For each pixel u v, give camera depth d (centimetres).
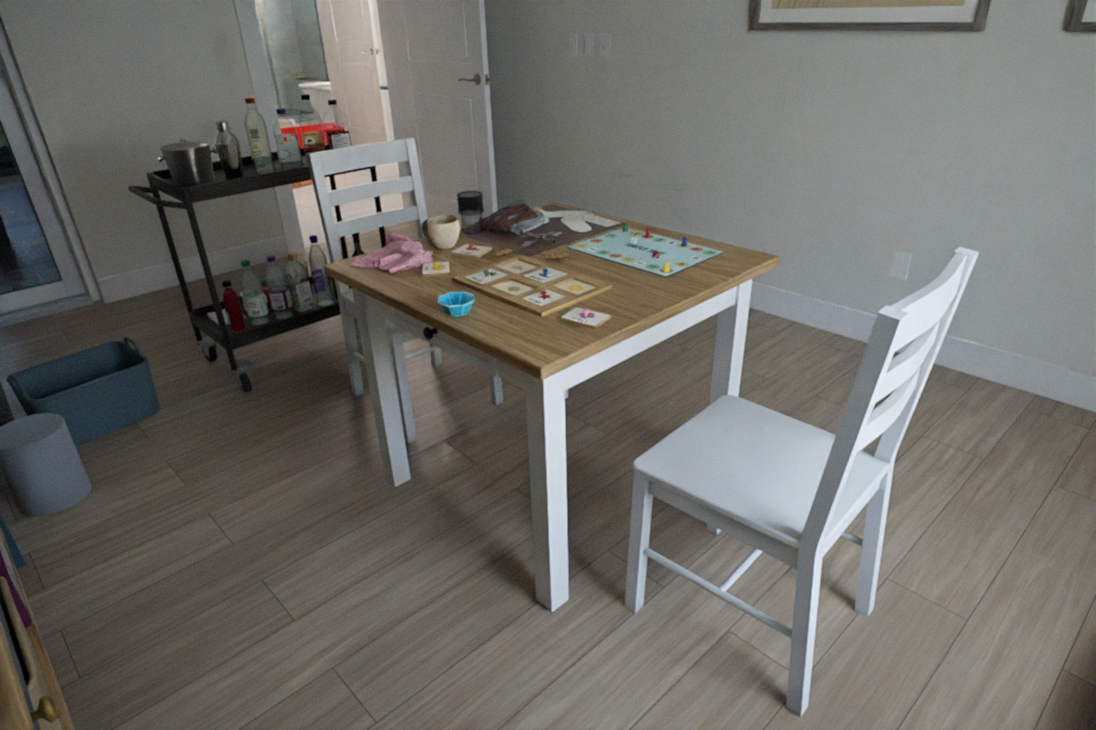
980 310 269.1
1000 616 171.4
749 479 149.4
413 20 420.3
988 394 265.0
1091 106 223.7
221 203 400.0
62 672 164.6
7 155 373.2
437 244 200.7
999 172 248.5
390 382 209.0
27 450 206.1
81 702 157.3
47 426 214.2
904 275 285.0
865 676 157.5
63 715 135.3
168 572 193.1
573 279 175.4
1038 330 257.0
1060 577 182.1
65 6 323.2
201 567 194.5
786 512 139.6
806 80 287.0
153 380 294.4
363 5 650.0
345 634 172.2
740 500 143.3
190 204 244.5
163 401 278.2
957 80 248.1
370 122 714.4
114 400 255.6
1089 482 216.5
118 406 257.5
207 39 367.8
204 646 170.2
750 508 141.0
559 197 418.6
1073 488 214.1
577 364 151.7
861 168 283.2
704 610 175.7
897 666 159.6
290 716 152.7
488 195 422.6
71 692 159.7
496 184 457.9
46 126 333.0
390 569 191.7
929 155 263.2
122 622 177.7
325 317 296.3
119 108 350.9
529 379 147.6
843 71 275.2
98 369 276.2
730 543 197.0
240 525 209.9
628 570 170.9
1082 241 237.9
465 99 408.1
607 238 205.5
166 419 265.8
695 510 149.3
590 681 158.4
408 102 454.5
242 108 391.0
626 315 155.9
